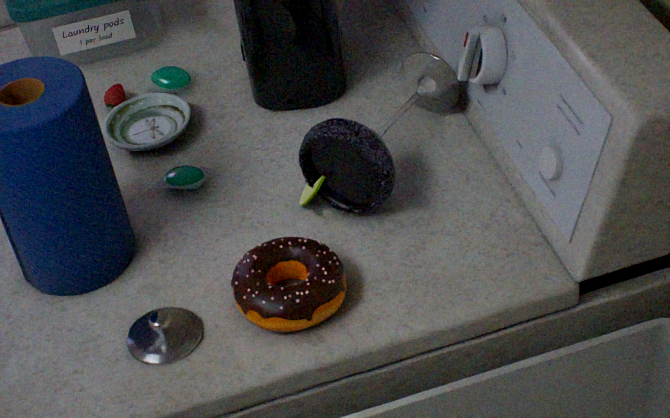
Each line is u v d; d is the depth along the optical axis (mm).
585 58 1039
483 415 1088
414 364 1074
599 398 1120
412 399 1052
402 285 1096
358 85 1333
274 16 1230
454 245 1126
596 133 1022
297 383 1045
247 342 1066
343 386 1065
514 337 1091
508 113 1174
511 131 1171
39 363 1077
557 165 1077
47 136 1017
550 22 1090
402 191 1192
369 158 1108
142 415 1019
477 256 1112
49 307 1129
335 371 1050
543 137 1110
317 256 1078
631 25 1062
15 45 1480
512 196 1168
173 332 1074
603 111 1009
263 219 1186
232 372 1042
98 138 1074
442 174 1204
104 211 1100
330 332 1063
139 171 1265
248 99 1338
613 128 999
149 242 1180
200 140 1293
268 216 1188
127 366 1062
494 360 1104
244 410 1051
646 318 1130
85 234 1094
